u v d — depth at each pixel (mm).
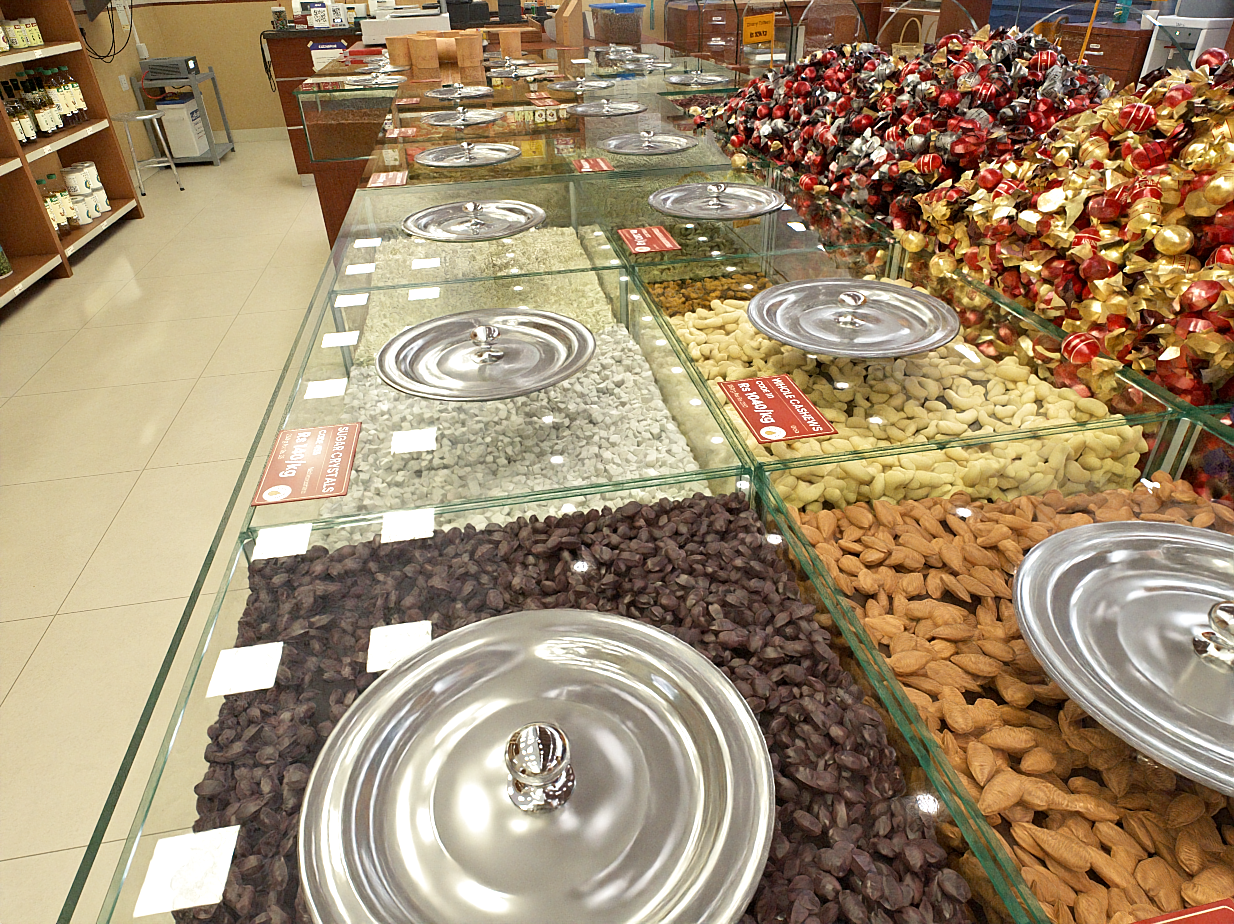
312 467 523
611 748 338
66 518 2046
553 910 282
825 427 548
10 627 1705
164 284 3598
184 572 1846
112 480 2196
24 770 1393
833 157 1103
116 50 5311
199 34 6214
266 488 503
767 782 311
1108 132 724
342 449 541
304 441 552
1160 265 592
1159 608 400
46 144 3664
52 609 1750
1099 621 395
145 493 2135
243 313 3258
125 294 3499
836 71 1330
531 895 286
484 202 1103
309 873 285
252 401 2580
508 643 382
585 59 2751
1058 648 368
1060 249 694
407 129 1635
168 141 5725
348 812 307
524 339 715
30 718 1492
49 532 1996
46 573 1858
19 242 3601
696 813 312
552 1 6527
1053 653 365
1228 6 3523
